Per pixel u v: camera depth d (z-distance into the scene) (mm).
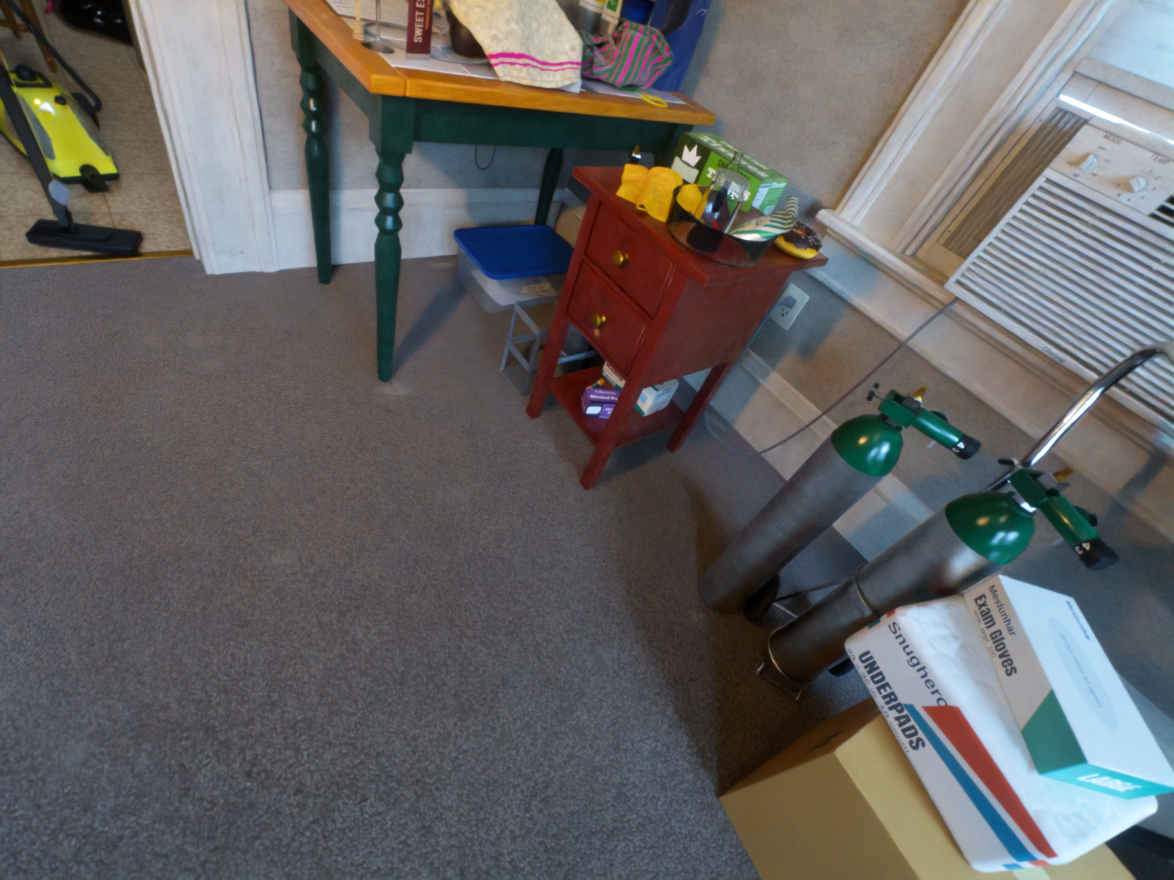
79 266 1407
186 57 1177
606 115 1183
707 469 1560
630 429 1380
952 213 1175
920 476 1336
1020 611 716
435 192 1759
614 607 1170
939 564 807
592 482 1356
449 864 801
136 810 746
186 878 715
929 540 819
